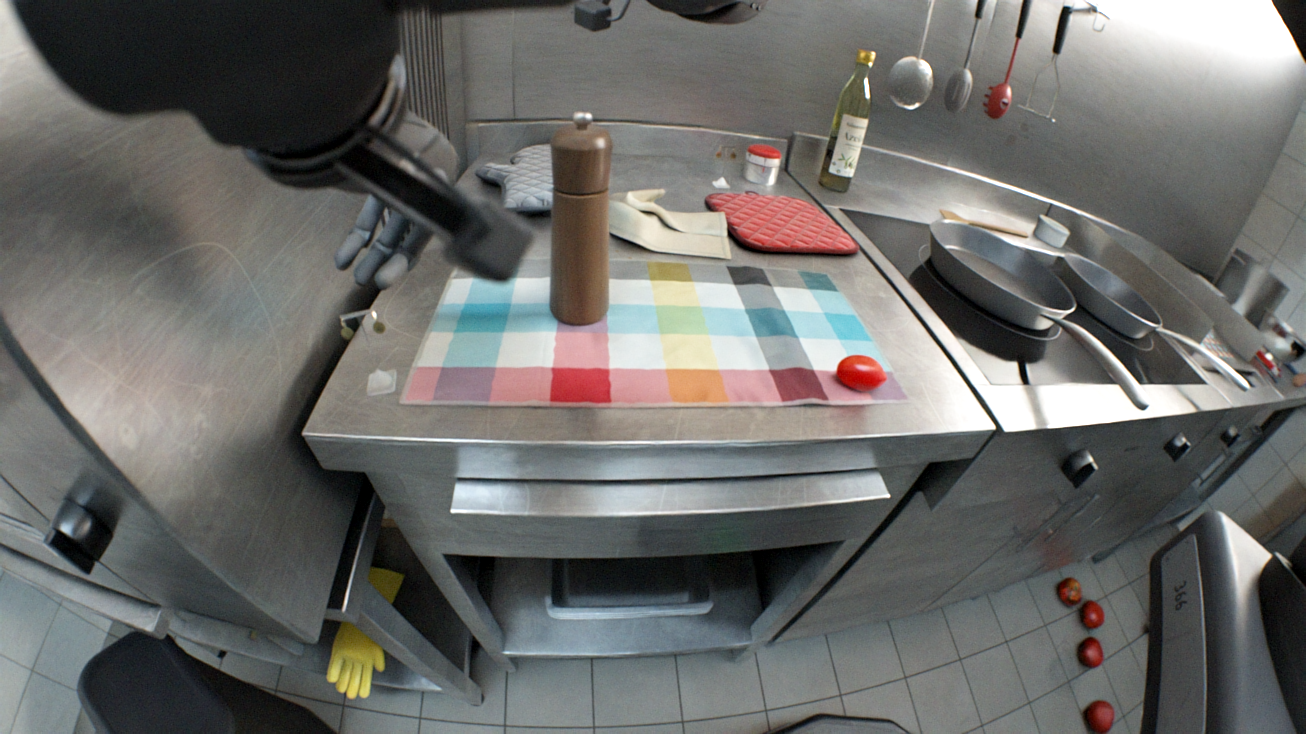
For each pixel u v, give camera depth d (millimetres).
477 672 916
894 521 536
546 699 891
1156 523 1042
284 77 68
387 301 425
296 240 303
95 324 126
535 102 755
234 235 228
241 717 425
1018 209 911
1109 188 869
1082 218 823
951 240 658
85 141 103
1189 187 830
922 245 661
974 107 764
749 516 352
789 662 988
